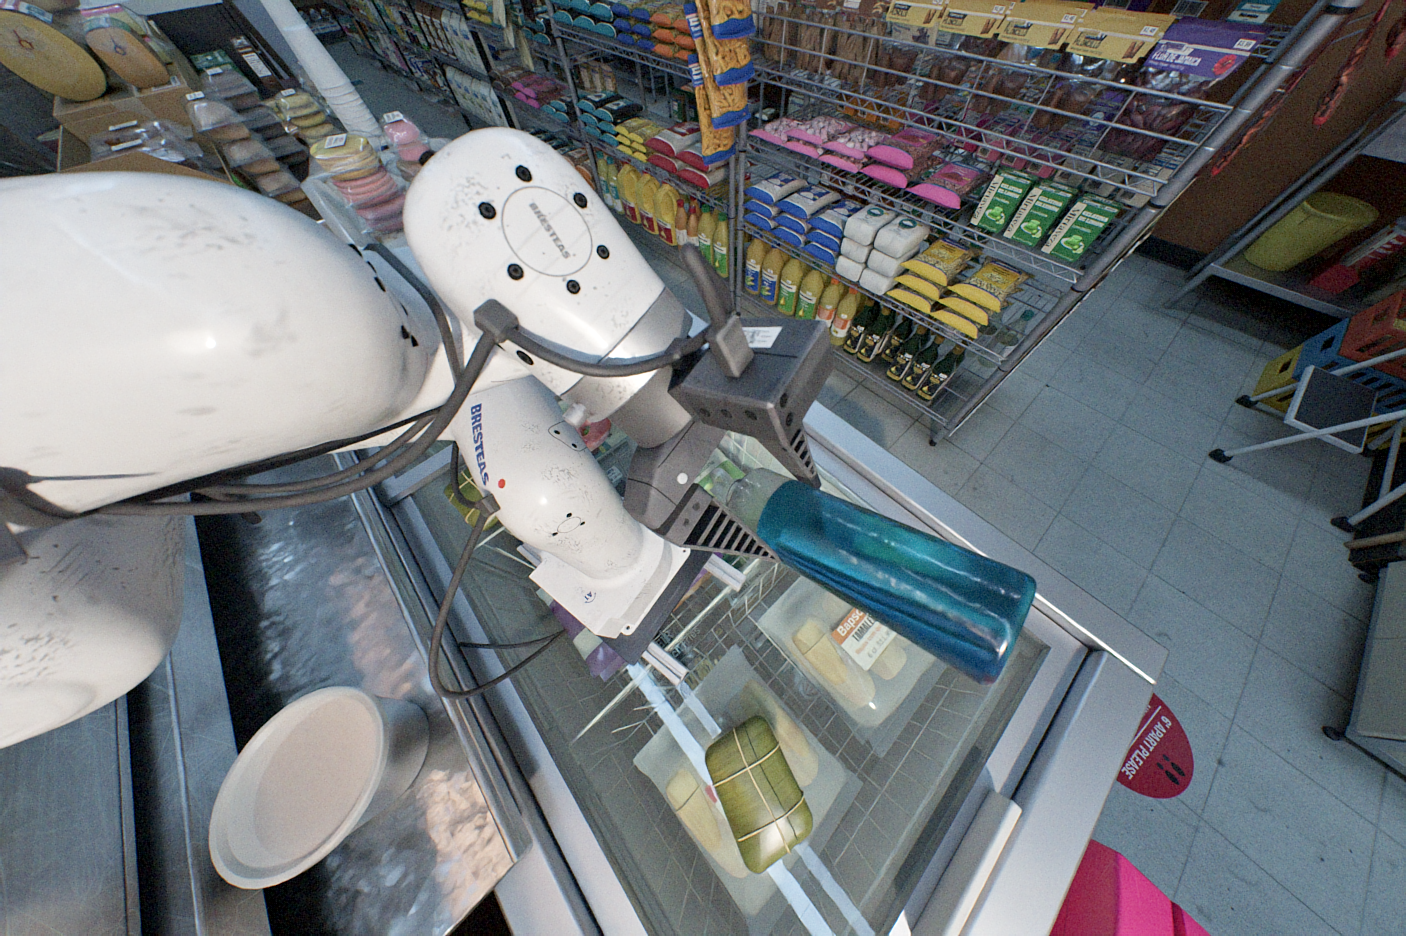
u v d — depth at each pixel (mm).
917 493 515
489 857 313
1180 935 353
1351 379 1417
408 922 296
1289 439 1278
